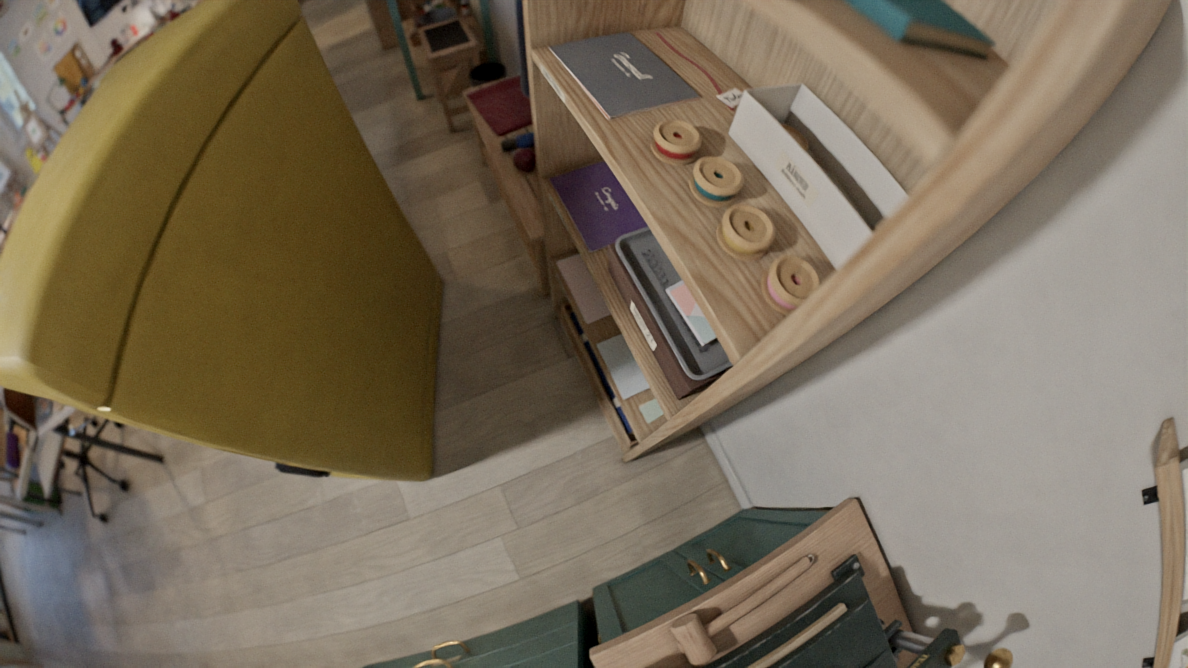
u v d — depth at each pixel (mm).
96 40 1525
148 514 1072
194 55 328
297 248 661
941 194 135
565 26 559
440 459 1348
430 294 1453
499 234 1733
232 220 474
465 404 1433
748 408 1063
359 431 866
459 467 1341
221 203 445
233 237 480
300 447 629
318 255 737
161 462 1182
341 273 833
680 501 1328
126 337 278
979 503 409
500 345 1531
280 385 594
